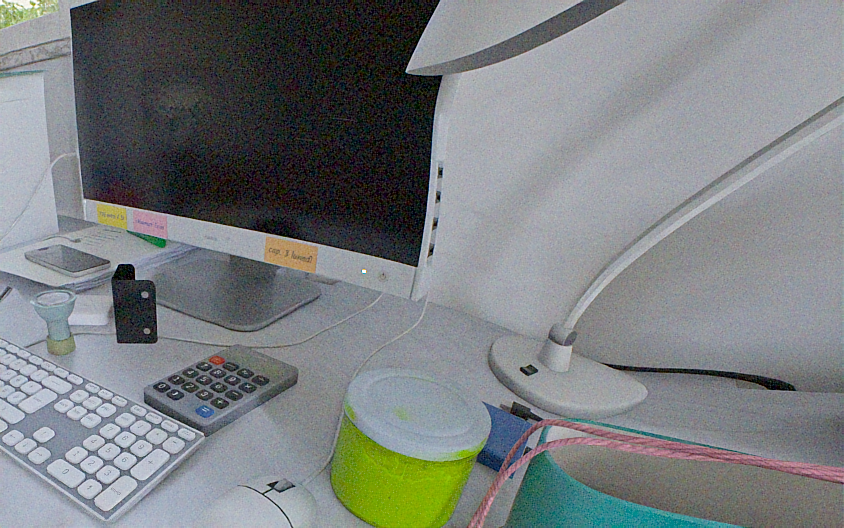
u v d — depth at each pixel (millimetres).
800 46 434
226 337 584
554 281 523
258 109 514
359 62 408
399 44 379
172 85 574
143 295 685
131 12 553
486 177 529
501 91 488
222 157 576
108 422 426
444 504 309
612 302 499
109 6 570
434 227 456
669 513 200
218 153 577
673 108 451
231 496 320
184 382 470
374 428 298
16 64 980
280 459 395
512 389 467
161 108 603
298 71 457
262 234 585
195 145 594
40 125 888
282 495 323
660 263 475
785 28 434
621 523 208
